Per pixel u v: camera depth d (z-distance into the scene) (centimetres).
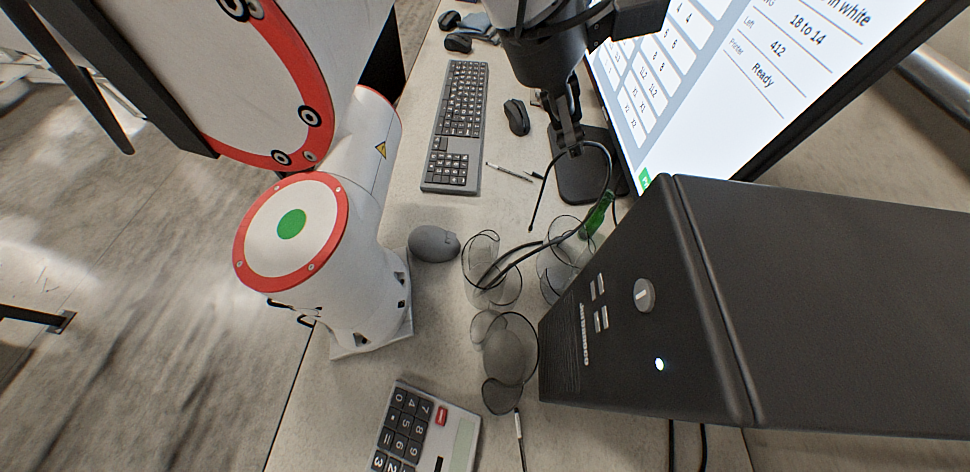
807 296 9.8
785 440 29.5
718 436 34.4
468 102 65.7
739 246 10.8
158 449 82.9
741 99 22.4
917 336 9.1
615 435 34.3
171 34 6.3
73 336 98.1
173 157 149.8
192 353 98.6
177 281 112.6
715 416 8.5
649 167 35.9
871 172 23.9
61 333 98.3
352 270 25.5
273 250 21.6
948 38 19.4
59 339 97.1
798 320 9.3
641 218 14.2
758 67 20.8
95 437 82.8
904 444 20.3
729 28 23.4
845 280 10.2
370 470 30.6
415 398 34.4
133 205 131.5
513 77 75.1
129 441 83.2
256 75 7.3
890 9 13.3
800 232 11.4
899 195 21.9
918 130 20.9
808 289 9.9
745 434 34.5
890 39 13.3
